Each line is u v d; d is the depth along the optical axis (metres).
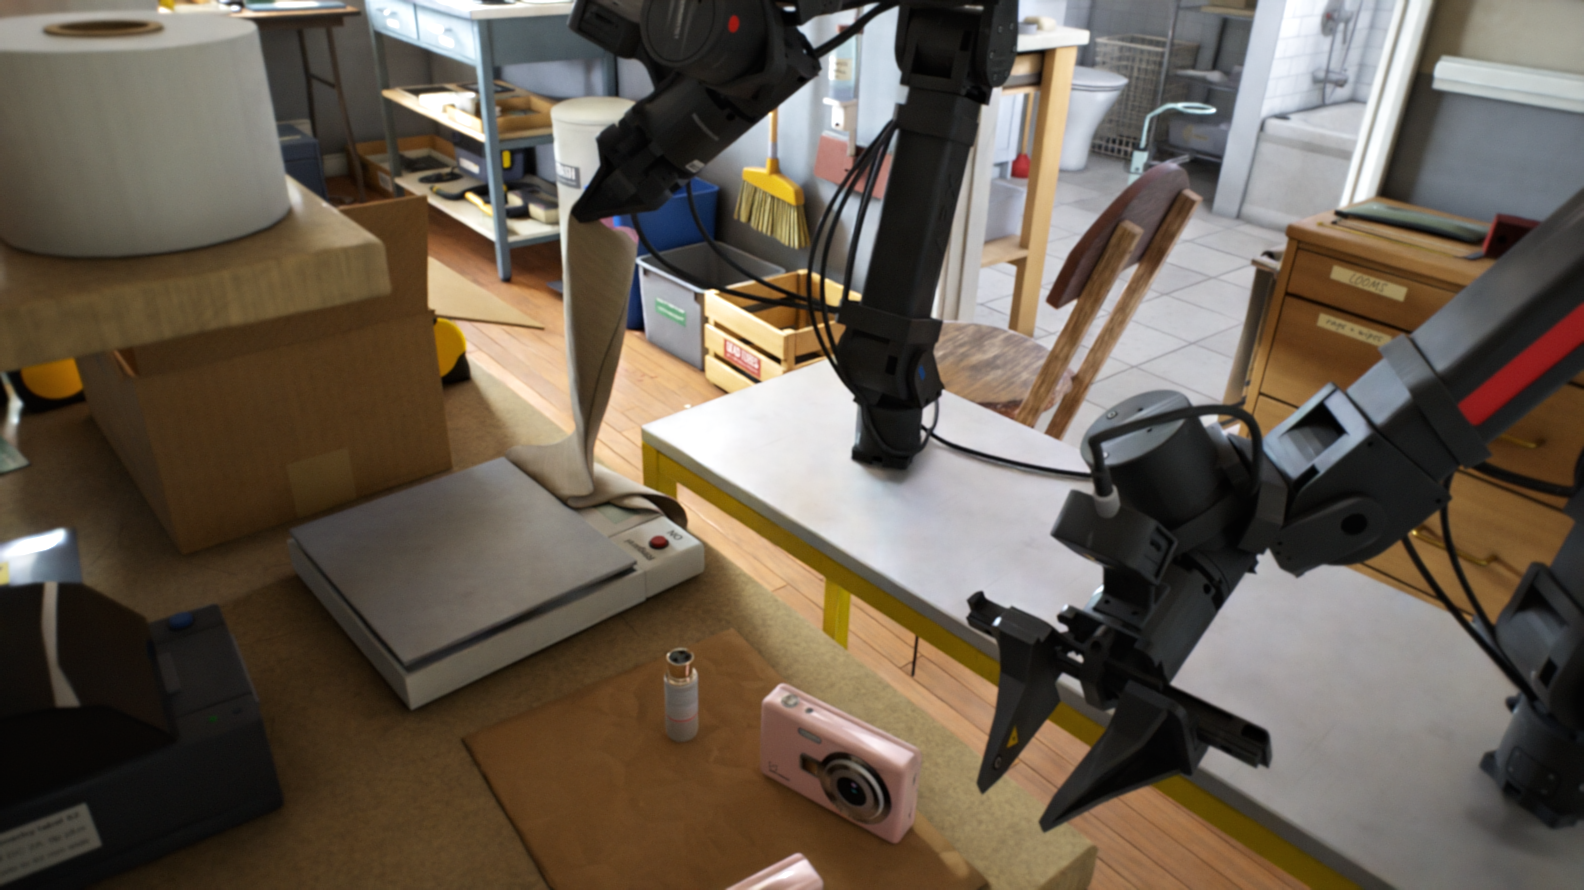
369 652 0.713
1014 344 2.170
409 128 4.814
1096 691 0.549
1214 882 1.562
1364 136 1.811
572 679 0.716
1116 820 1.658
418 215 0.815
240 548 0.835
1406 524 0.547
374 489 0.910
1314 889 0.634
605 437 2.681
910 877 0.585
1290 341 1.707
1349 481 0.538
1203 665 0.752
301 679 0.707
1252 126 4.405
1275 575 0.852
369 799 0.621
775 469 0.971
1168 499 0.550
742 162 3.191
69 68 0.306
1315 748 0.684
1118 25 5.607
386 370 0.877
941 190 0.882
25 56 0.303
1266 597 0.825
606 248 0.777
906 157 0.889
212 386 0.790
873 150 0.873
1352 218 1.690
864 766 0.587
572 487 0.854
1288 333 1.706
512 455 0.894
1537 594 0.619
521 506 0.828
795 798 0.631
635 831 0.606
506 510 0.822
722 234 3.375
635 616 0.778
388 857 0.586
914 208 0.889
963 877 0.586
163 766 0.556
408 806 0.617
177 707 0.582
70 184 0.320
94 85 0.310
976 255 2.709
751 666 0.732
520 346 3.151
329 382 0.849
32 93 0.307
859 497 0.934
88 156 0.317
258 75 0.351
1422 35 1.697
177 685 0.591
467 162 4.143
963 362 2.082
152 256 0.335
